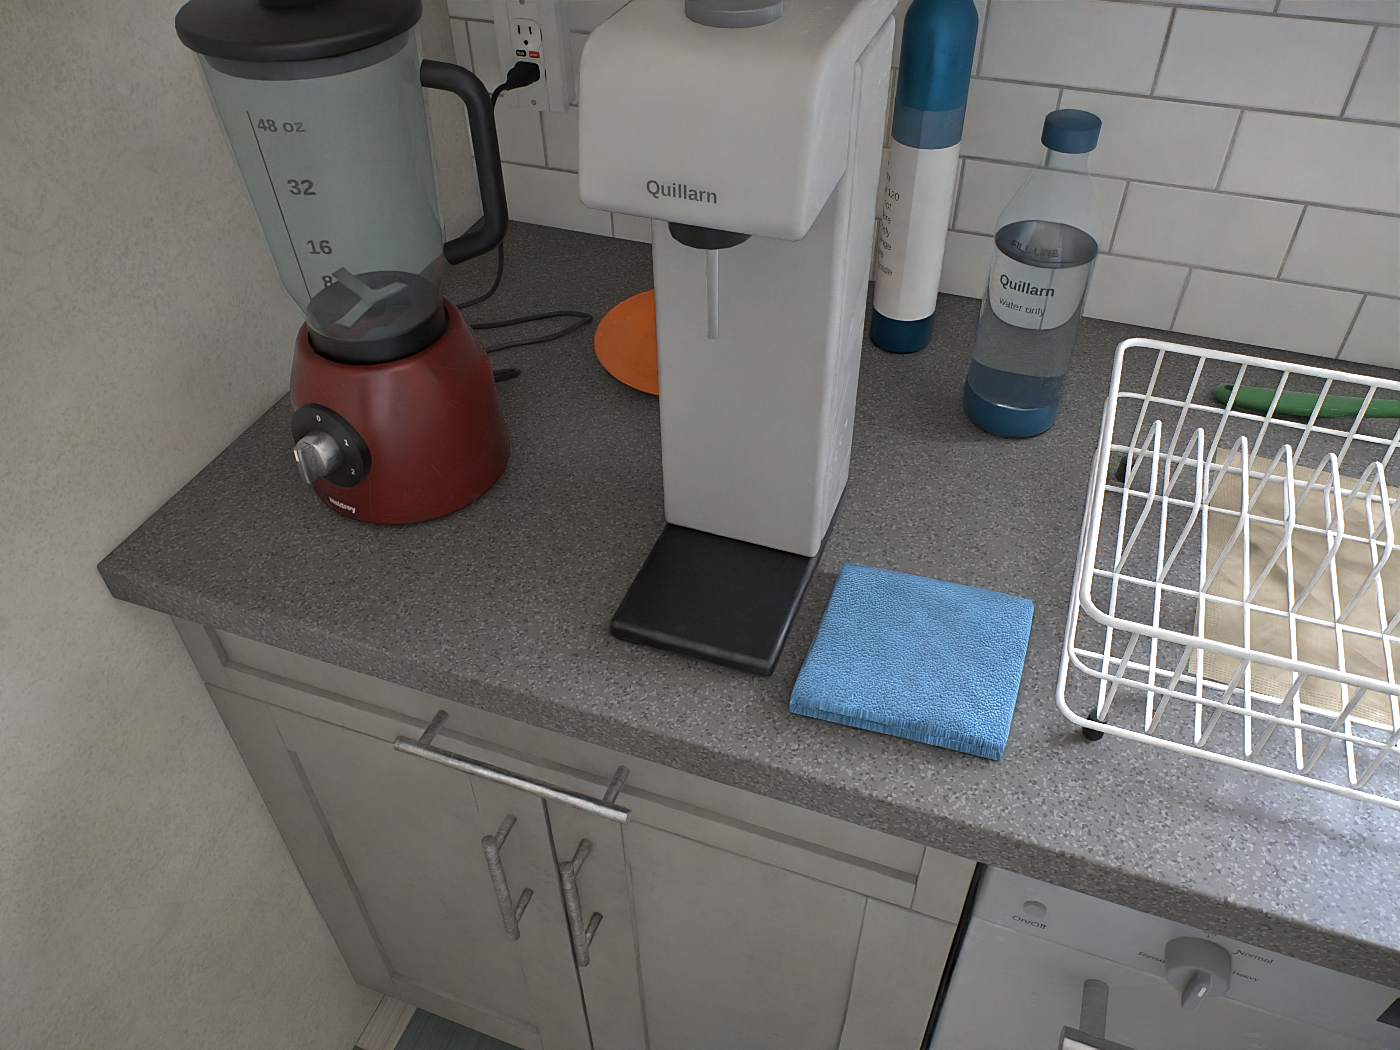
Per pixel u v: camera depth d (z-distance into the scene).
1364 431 0.954
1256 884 0.636
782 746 0.713
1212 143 0.952
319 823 1.113
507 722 0.866
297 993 1.291
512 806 0.939
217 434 0.949
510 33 1.080
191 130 0.845
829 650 0.752
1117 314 1.084
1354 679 0.591
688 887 0.939
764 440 0.751
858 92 0.582
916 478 0.914
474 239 0.763
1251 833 0.661
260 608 0.812
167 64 0.810
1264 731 0.646
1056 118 0.797
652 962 1.065
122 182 0.796
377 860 1.143
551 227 1.259
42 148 0.729
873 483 0.910
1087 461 0.928
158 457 0.890
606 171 0.552
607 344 1.041
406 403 0.802
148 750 0.957
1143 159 0.981
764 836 0.828
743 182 0.530
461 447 0.846
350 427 0.802
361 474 0.821
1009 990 0.842
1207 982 0.684
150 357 0.858
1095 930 0.743
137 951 1.003
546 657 0.772
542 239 1.237
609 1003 1.151
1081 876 0.661
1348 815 0.669
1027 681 0.751
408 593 0.821
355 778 1.032
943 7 0.843
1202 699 0.643
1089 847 0.655
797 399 0.718
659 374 0.747
